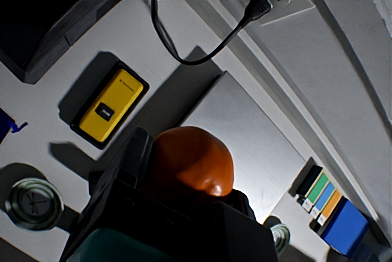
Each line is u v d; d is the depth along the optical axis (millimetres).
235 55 495
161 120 457
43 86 374
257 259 82
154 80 444
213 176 147
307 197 578
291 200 603
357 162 554
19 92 359
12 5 223
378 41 260
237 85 454
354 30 274
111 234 77
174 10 441
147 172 148
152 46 435
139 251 79
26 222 370
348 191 657
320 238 671
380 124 391
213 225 85
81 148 409
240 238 84
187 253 87
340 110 448
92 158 418
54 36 264
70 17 258
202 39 469
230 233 83
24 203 371
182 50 457
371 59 289
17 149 367
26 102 366
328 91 429
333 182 613
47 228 377
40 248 394
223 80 443
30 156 377
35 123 375
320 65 390
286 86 481
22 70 283
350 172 623
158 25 428
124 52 418
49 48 284
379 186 563
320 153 592
